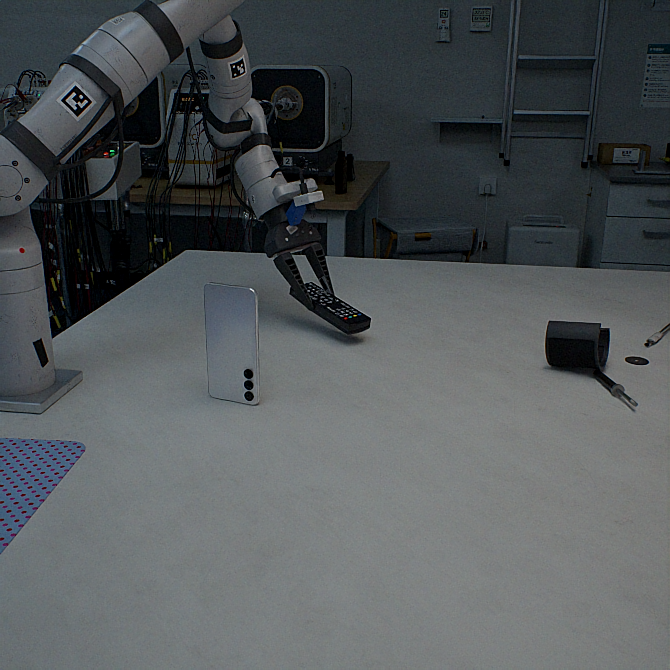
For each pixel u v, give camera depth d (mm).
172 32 1011
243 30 4007
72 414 1019
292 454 920
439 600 671
